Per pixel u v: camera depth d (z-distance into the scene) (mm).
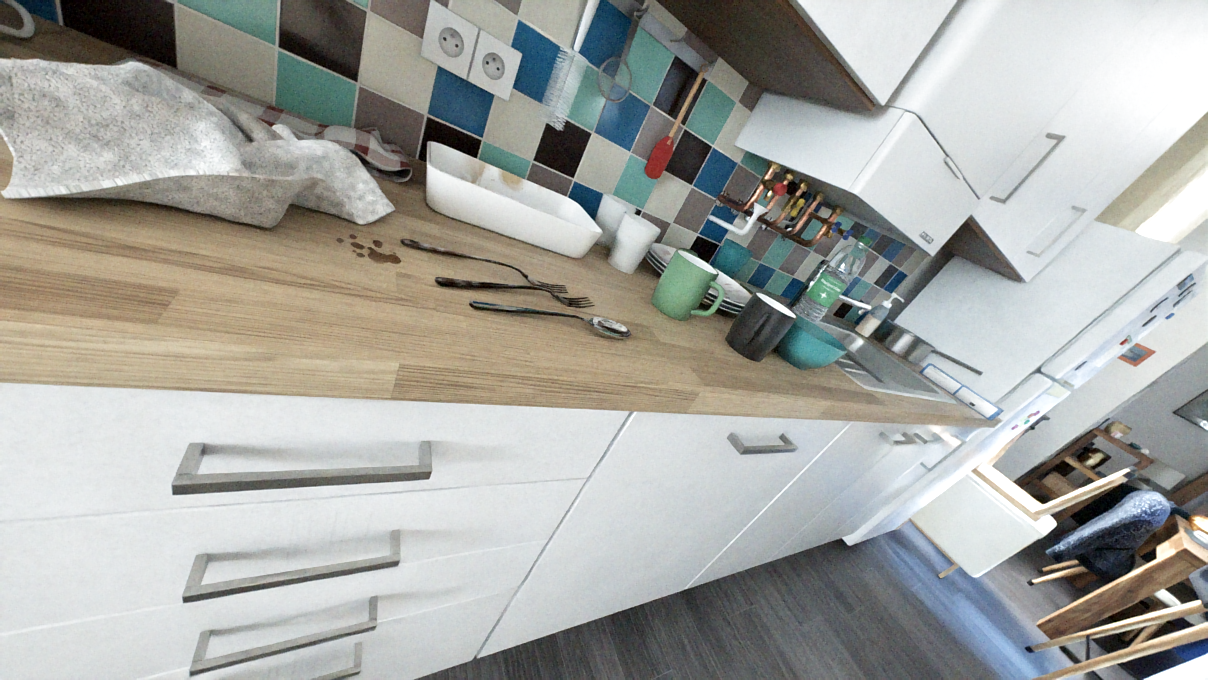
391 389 298
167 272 256
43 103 260
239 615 417
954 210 892
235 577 380
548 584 706
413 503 420
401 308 338
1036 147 923
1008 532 1900
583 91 774
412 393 308
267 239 332
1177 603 2070
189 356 229
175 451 280
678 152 935
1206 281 2775
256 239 325
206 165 319
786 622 1396
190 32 537
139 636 377
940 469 1608
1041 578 2471
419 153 727
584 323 482
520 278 505
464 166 679
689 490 704
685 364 522
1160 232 2166
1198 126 1605
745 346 651
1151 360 2919
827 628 1459
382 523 419
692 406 492
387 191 539
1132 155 1148
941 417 1042
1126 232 1298
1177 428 4841
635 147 885
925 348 1541
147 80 326
